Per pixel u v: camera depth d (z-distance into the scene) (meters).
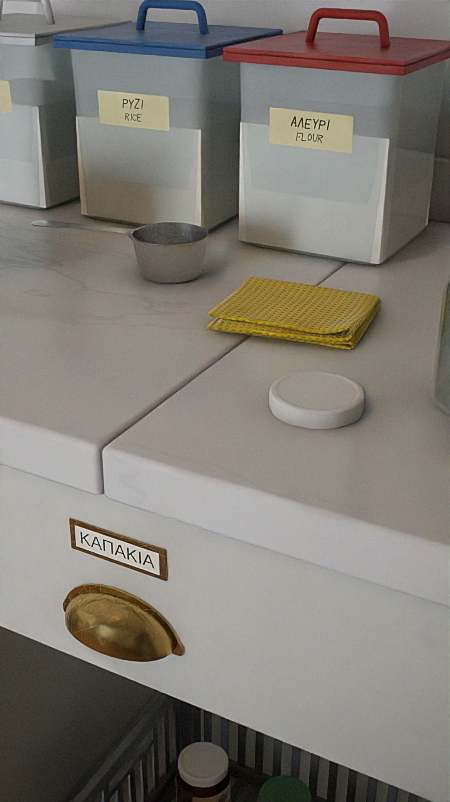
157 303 0.838
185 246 0.861
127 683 1.406
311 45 0.916
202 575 0.635
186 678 0.685
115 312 0.818
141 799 1.319
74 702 1.278
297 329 0.760
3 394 0.677
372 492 0.566
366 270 0.921
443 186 1.050
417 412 0.658
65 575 0.703
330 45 0.918
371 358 0.738
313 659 0.618
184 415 0.651
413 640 0.572
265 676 0.645
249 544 0.604
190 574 0.640
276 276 0.903
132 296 0.853
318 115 0.888
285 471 0.587
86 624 0.677
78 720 1.299
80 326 0.790
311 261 0.943
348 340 0.751
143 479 0.603
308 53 0.862
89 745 1.343
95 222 1.056
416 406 0.666
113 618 0.669
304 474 0.584
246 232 0.979
